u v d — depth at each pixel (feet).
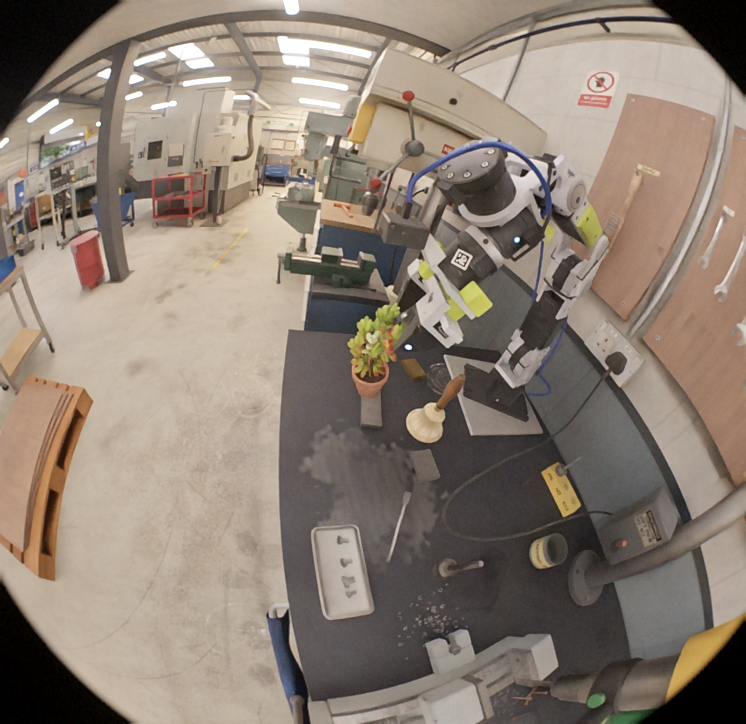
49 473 1.172
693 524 0.409
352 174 7.088
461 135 1.832
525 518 1.311
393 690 0.418
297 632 0.601
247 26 6.254
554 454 1.814
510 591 0.917
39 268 3.560
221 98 7.563
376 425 1.538
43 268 3.728
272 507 3.267
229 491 3.174
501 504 1.365
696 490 0.597
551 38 0.947
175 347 4.671
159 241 7.924
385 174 1.894
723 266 0.477
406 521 1.164
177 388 4.030
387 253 4.295
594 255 0.971
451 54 3.044
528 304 2.383
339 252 2.796
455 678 0.438
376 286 3.137
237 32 6.296
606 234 1.305
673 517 0.587
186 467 3.115
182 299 5.849
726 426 0.473
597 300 1.614
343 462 1.325
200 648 1.129
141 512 2.201
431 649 0.608
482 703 0.253
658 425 1.034
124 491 2.242
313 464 1.264
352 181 6.662
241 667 1.164
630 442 1.235
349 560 0.914
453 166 0.574
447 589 0.910
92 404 2.776
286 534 0.946
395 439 1.543
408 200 0.703
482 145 0.480
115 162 2.945
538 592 0.906
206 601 1.770
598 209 1.411
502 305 2.761
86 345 3.432
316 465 1.265
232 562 2.397
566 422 1.854
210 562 2.247
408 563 0.993
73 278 4.441
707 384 0.661
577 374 1.801
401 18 2.052
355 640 0.635
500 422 1.882
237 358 5.130
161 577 1.675
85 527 1.348
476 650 0.632
